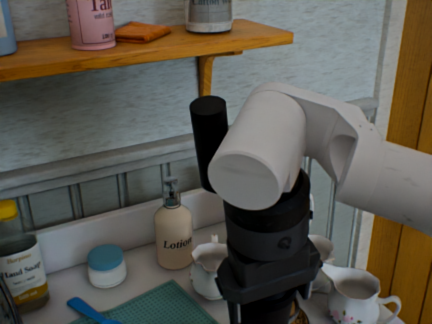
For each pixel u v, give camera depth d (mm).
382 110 1196
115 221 909
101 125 882
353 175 395
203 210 1000
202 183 485
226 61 954
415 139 1291
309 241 519
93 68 664
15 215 737
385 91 1175
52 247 868
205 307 803
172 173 979
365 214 1325
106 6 677
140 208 926
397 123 1277
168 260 882
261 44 777
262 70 1002
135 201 963
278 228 452
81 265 909
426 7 1145
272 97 436
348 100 1152
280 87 449
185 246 876
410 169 389
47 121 832
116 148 913
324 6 1014
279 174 381
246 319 597
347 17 1054
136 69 872
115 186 928
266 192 393
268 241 462
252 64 985
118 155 886
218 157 388
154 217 870
